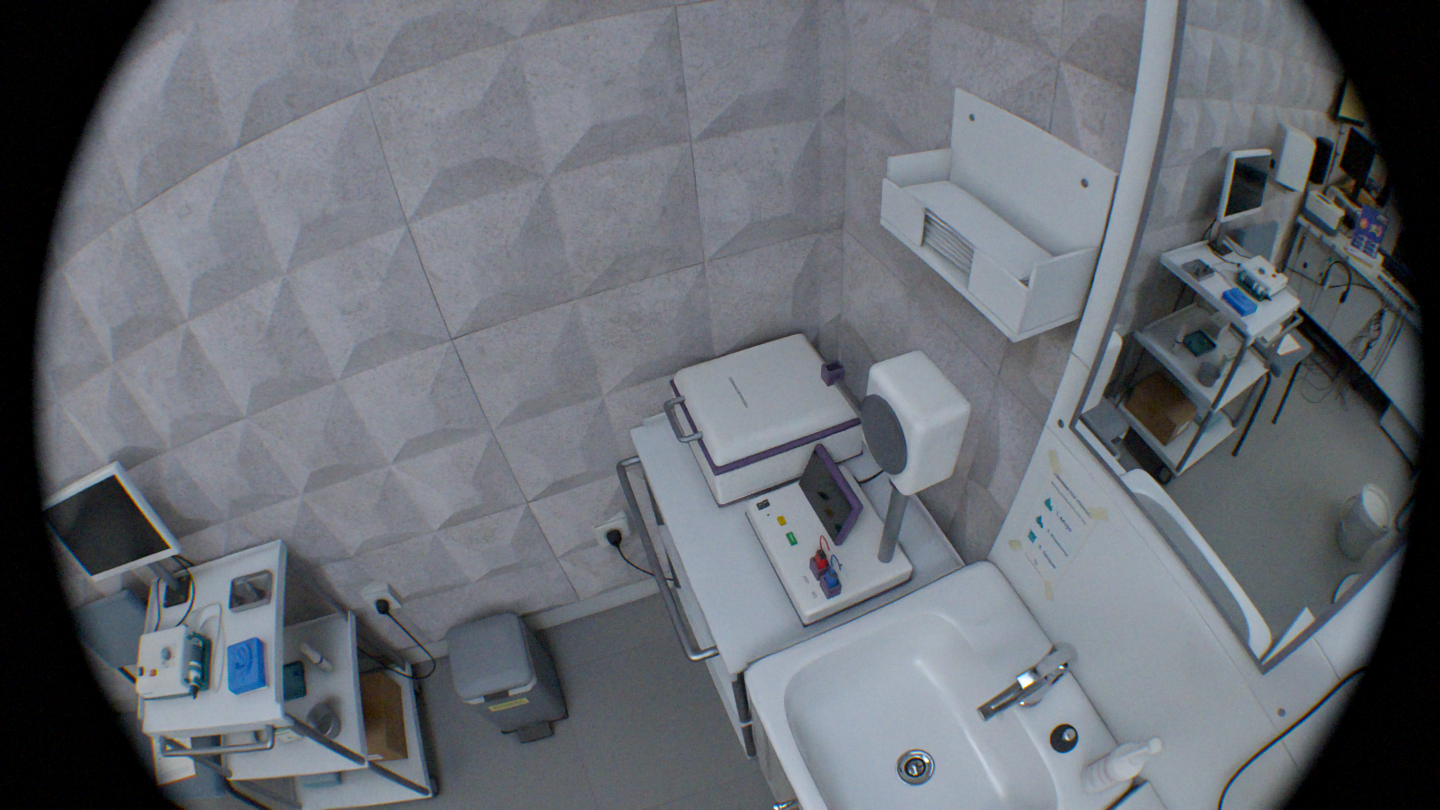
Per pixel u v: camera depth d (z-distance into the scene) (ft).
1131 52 1.487
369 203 2.793
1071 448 2.353
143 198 2.090
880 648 3.098
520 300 3.544
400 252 3.070
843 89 3.402
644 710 5.341
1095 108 1.777
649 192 3.390
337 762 3.458
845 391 3.139
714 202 3.644
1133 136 1.553
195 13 1.691
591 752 5.028
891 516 2.965
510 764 4.910
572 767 4.912
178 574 3.407
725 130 3.385
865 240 3.828
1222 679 1.599
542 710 4.974
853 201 3.647
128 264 2.194
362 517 4.017
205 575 3.470
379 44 2.298
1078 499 2.370
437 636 5.356
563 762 4.948
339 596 4.433
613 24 2.750
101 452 2.662
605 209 3.344
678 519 3.794
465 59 2.582
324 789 4.098
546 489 4.603
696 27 2.895
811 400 3.748
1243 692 1.480
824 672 3.013
